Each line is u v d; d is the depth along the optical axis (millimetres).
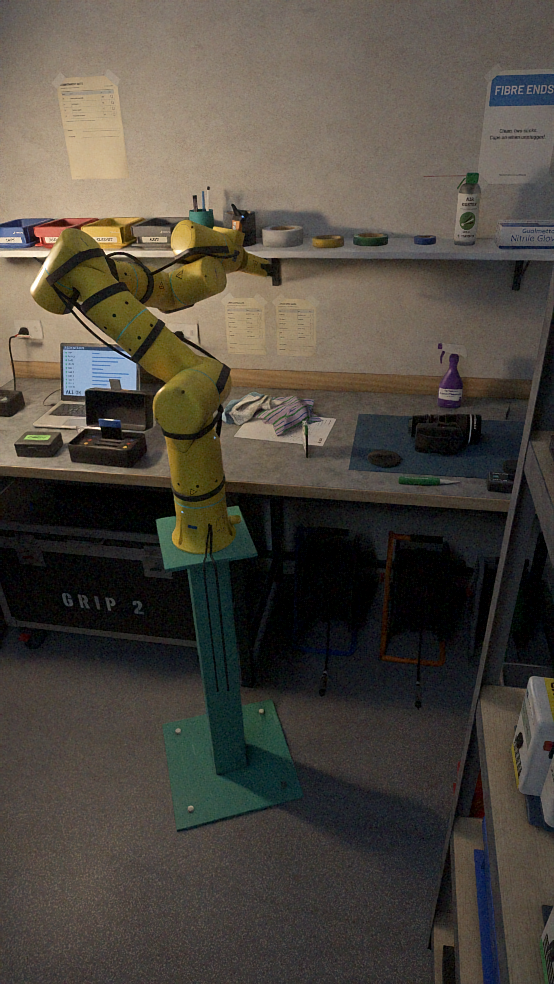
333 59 1851
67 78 2003
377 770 1999
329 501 1843
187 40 1893
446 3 1736
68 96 2029
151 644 2508
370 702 2231
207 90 1952
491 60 1784
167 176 2103
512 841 877
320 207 2067
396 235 2068
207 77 1934
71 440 1924
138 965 1550
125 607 2266
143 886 1713
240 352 2374
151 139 2053
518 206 1961
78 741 2124
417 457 1892
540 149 1871
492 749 1005
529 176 1912
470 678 2312
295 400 2214
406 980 1507
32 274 2366
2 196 2236
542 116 1829
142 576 2173
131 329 1370
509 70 1787
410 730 2125
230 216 1970
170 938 1601
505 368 2226
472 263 2070
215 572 1471
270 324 2300
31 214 2250
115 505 2230
